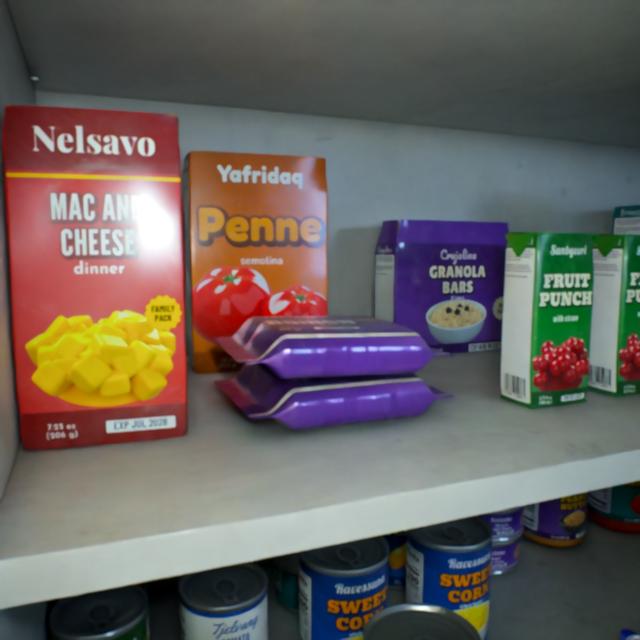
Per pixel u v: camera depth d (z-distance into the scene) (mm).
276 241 510
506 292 408
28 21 357
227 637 414
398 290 568
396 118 627
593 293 437
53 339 304
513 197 723
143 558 215
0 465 251
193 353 502
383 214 658
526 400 395
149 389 322
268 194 503
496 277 614
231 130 584
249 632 422
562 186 751
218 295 500
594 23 360
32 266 297
